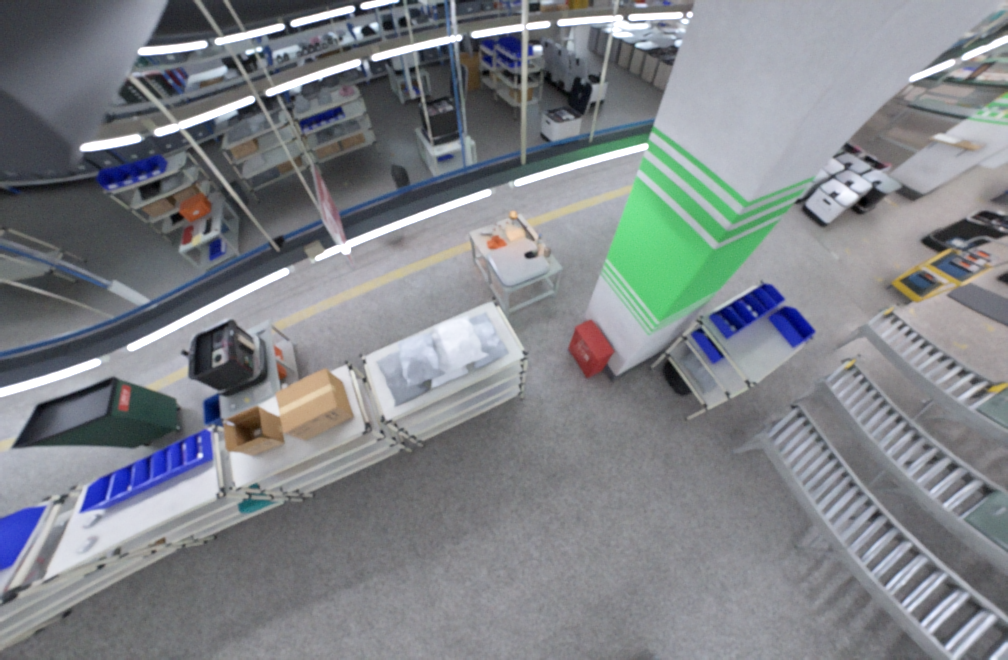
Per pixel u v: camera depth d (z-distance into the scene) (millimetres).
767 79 1069
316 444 2234
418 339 2447
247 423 2176
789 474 2594
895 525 2331
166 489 2021
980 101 5349
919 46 964
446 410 2983
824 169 4955
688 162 1627
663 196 1908
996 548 2274
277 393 2129
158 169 4033
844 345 3678
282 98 7020
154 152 6122
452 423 3200
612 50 7825
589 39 8299
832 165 4970
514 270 3617
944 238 4628
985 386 2947
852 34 833
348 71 7146
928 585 2157
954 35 1016
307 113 4628
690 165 1624
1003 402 2789
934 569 2220
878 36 815
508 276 3587
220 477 2098
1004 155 4641
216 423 3070
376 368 2520
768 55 1024
